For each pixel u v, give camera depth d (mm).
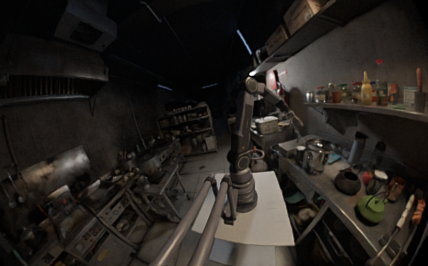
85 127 860
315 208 494
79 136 757
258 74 1564
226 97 8432
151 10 668
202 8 1078
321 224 269
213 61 3538
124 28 761
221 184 196
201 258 59
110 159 1188
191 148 3159
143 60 2137
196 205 147
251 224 351
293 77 904
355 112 245
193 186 1720
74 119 702
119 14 609
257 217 377
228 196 240
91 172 821
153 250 614
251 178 436
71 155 606
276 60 953
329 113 454
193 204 148
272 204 413
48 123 360
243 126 396
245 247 566
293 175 580
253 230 318
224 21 1476
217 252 580
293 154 667
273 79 1296
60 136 501
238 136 398
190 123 5022
